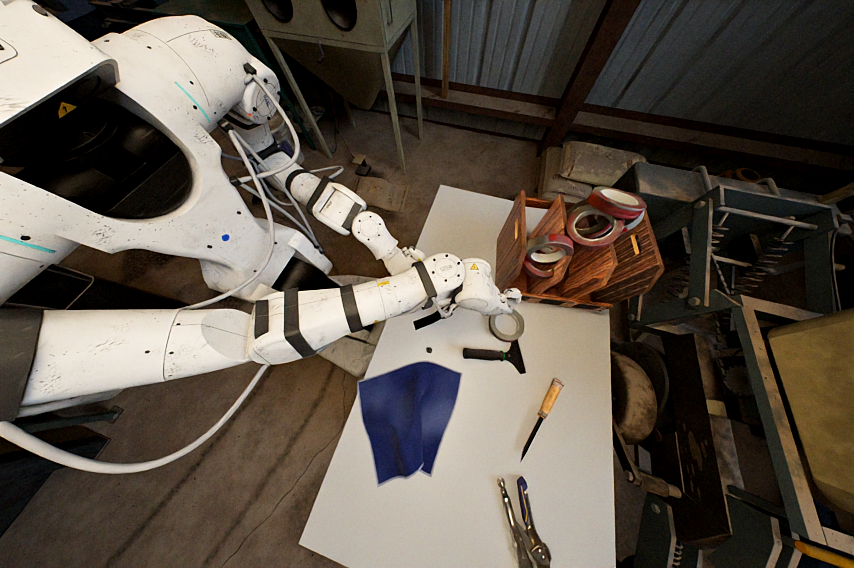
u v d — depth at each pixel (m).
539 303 0.726
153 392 1.331
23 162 0.196
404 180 2.057
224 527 1.086
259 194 0.386
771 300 1.566
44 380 0.196
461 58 1.823
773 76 1.440
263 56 1.553
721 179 0.836
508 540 0.496
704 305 0.656
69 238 0.215
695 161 1.999
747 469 1.176
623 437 0.844
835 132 1.583
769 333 0.541
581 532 0.501
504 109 1.918
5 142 0.163
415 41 1.590
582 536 0.499
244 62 0.317
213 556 1.045
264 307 0.321
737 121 1.681
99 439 1.204
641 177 0.841
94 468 0.199
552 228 0.603
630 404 0.831
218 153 0.314
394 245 0.540
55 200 0.201
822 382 0.444
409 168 2.122
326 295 0.357
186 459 1.197
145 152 0.258
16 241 0.189
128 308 1.221
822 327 0.459
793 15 1.241
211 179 0.316
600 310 0.671
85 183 0.227
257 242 0.427
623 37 1.480
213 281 0.437
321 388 1.339
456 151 2.222
